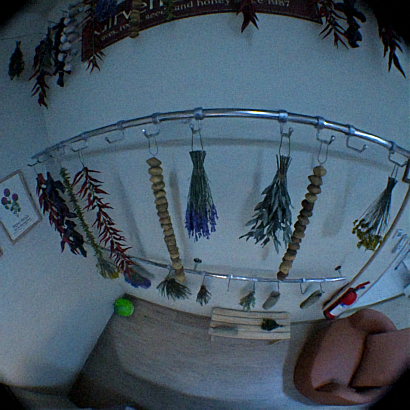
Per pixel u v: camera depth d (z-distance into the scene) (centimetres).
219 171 61.2
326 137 41.8
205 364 103.3
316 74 30.9
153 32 34.2
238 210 68.4
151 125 57.2
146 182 72.7
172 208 77.0
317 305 98.5
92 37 30.0
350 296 65.8
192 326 143.7
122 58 42.0
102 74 46.8
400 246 44.1
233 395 69.3
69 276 98.0
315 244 66.8
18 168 54.8
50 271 80.0
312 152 46.7
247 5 18.6
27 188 63.7
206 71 41.6
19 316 42.0
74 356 74.4
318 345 75.7
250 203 65.1
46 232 80.3
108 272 110.7
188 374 93.8
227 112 31.2
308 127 42.6
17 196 56.0
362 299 113.8
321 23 16.4
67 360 64.5
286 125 45.0
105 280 143.0
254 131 49.6
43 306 65.6
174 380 87.4
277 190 33.5
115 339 122.0
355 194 47.5
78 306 100.9
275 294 76.5
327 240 63.5
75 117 61.4
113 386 70.4
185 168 64.1
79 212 62.4
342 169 45.1
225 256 86.2
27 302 53.0
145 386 78.1
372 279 67.8
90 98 54.3
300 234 37.7
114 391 65.3
